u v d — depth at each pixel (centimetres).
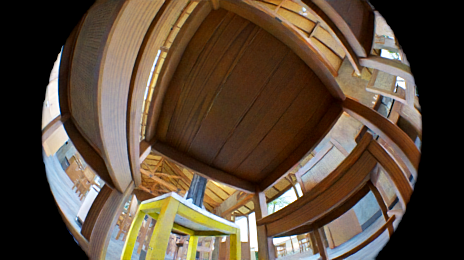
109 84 6.3
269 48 30.8
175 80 36.6
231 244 33.3
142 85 10.9
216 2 19.2
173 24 243.3
